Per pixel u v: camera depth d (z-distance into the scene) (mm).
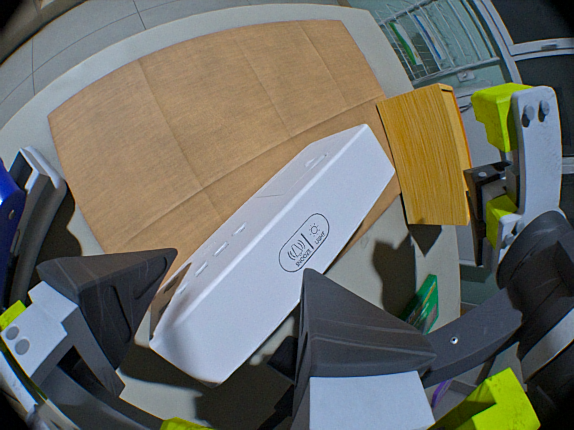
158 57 113
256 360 155
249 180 149
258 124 151
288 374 92
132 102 108
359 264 207
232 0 840
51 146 82
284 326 168
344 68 194
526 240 57
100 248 104
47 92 73
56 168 86
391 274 236
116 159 106
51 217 81
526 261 54
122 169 108
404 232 247
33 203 65
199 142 132
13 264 56
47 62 399
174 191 125
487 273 1528
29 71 341
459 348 59
